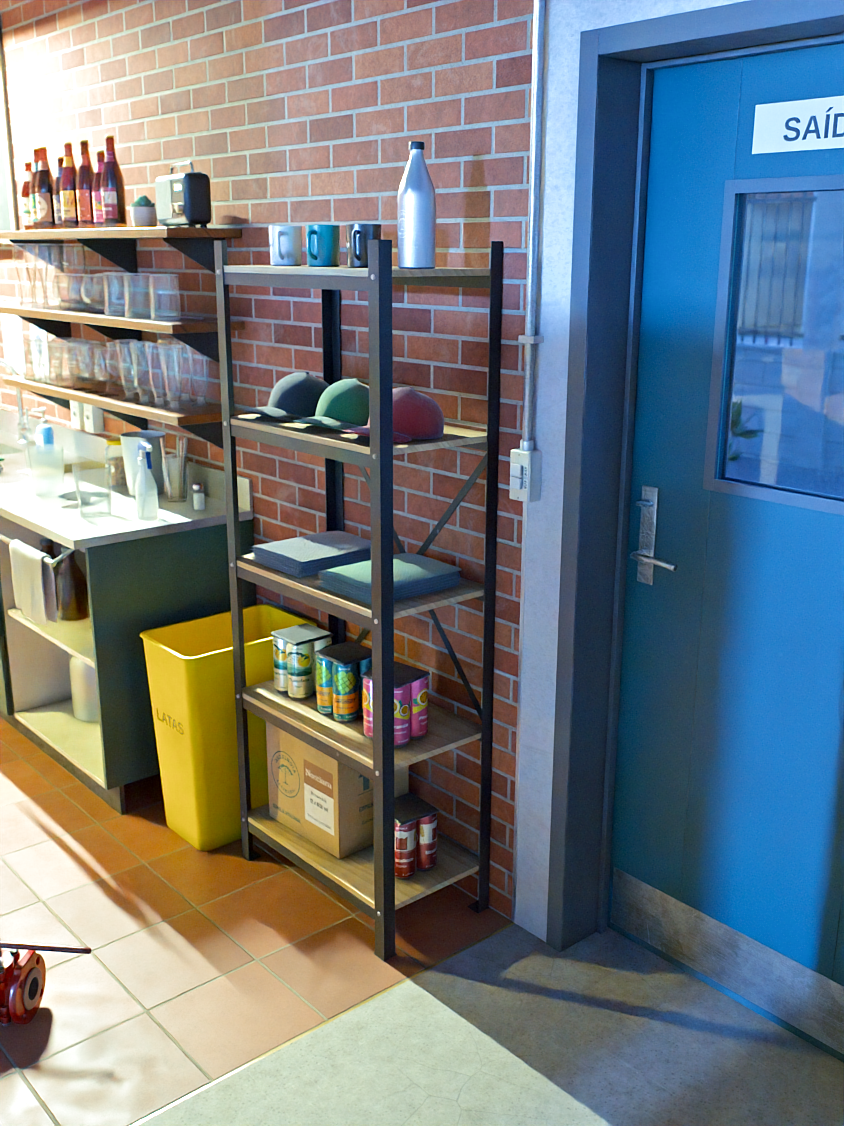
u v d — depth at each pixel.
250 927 2.908
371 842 3.034
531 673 2.717
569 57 2.305
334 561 2.888
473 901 3.029
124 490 3.842
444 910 2.987
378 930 2.767
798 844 2.409
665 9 2.115
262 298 3.316
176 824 3.355
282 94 3.067
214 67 3.294
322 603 2.706
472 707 2.910
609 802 2.789
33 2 4.113
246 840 3.215
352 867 2.930
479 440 2.620
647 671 2.646
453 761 3.011
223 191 3.374
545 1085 2.362
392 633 2.561
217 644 3.441
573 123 2.327
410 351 2.848
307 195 3.061
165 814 3.488
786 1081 2.377
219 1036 2.505
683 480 2.470
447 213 2.658
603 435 2.500
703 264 2.335
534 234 2.428
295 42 2.983
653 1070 2.407
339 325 3.044
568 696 2.626
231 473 2.918
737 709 2.469
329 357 3.084
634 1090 2.349
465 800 3.001
